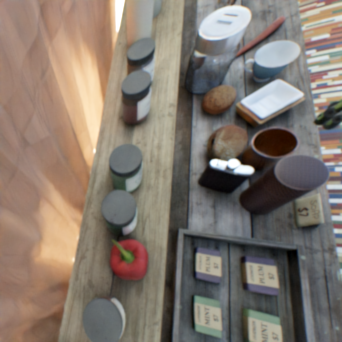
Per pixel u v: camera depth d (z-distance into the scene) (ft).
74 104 2.022
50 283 1.924
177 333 1.528
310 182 1.211
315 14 4.186
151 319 1.214
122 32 2.191
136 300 1.282
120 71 2.010
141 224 1.426
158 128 1.617
